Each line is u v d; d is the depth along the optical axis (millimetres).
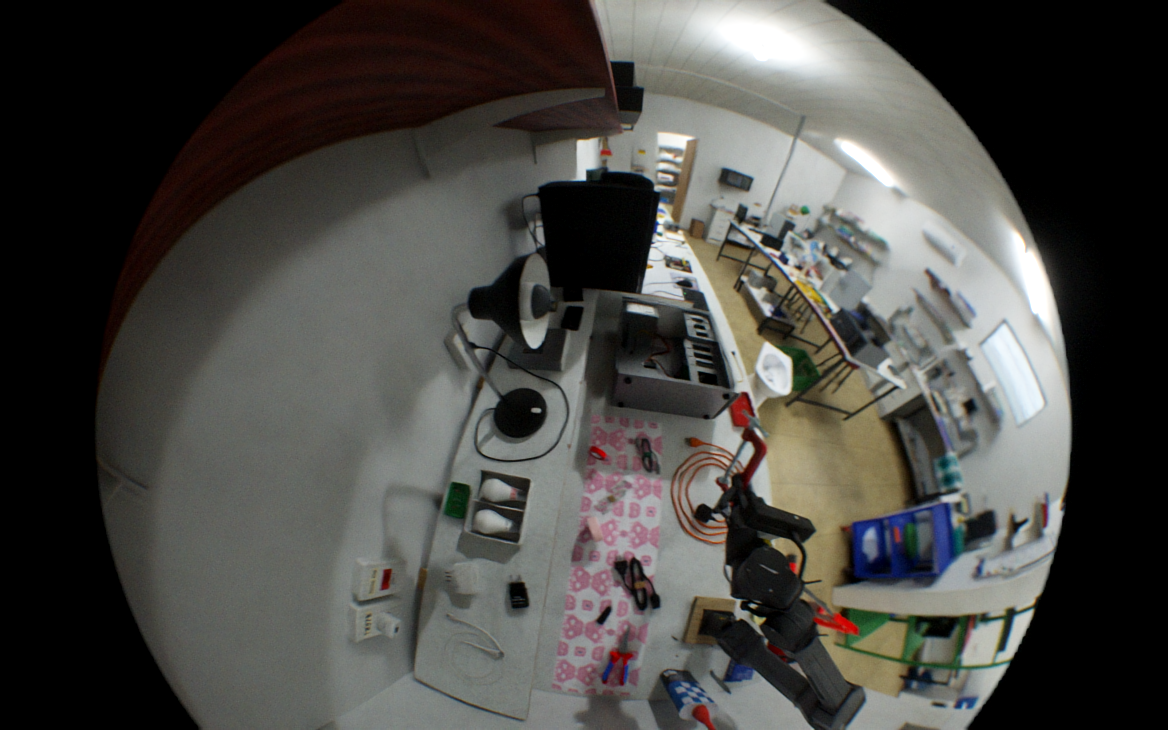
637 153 2426
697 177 2626
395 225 228
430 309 388
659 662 405
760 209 2738
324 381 197
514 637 345
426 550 445
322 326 175
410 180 204
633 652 425
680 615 466
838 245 2085
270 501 117
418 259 310
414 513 412
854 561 970
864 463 1358
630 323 784
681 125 1775
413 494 411
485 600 379
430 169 223
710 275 2711
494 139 327
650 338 833
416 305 346
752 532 253
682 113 1556
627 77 160
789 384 1288
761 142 1524
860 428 1544
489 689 279
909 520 646
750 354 1947
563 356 624
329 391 207
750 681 331
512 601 366
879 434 1498
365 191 145
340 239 151
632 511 604
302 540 154
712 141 1881
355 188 128
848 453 1422
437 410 479
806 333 2229
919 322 953
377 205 177
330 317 183
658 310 795
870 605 548
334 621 164
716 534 558
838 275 1138
